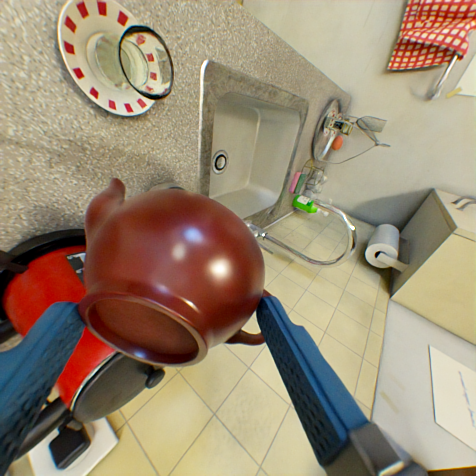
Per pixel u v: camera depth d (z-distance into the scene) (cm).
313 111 70.3
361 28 83.0
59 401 17.8
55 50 18.9
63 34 17.7
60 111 21.4
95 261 8.0
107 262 7.6
